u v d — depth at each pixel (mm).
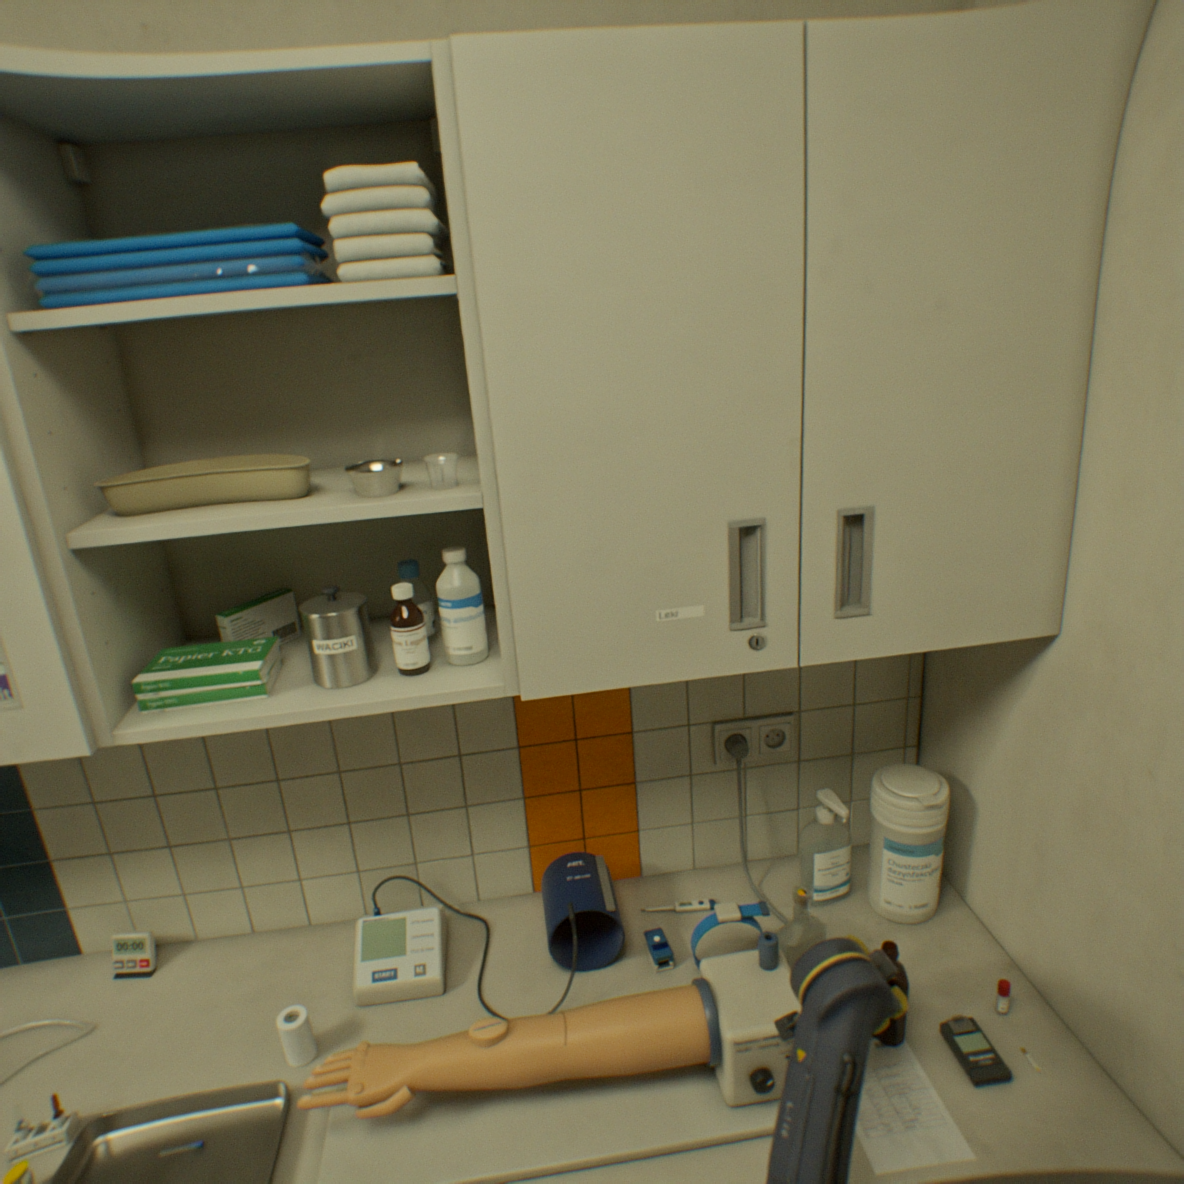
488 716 1375
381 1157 1021
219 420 1164
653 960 1301
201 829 1374
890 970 921
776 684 1424
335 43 1055
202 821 1369
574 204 846
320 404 1174
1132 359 905
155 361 1130
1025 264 923
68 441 955
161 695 1022
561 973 1316
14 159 907
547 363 892
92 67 774
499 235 846
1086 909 1081
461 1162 1008
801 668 1420
